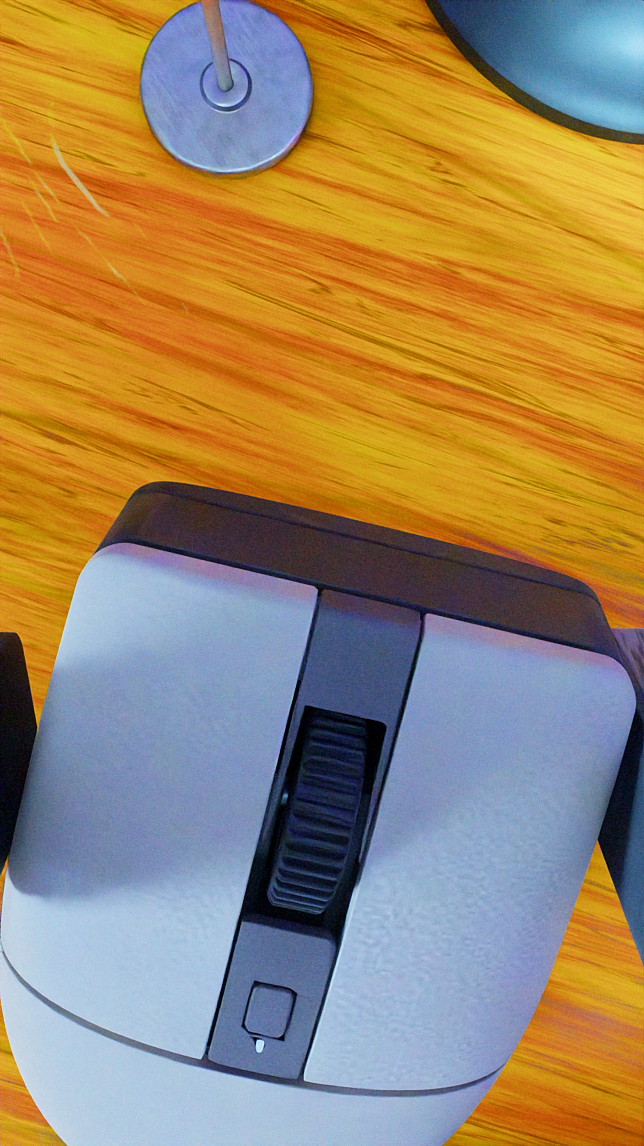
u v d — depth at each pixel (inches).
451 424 6.82
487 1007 4.00
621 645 4.29
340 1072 3.97
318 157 6.64
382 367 6.77
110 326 6.69
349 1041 3.92
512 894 3.83
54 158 6.58
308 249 6.69
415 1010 3.91
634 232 6.76
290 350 6.74
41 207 6.61
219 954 3.81
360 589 3.77
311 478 6.82
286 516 4.23
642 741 3.82
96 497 6.78
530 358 6.81
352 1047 3.93
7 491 6.75
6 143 6.56
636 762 3.89
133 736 3.67
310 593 3.65
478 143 6.67
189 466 6.78
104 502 6.78
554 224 6.74
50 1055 4.24
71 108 6.56
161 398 6.74
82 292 6.66
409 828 3.70
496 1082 7.23
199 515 4.03
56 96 6.55
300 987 3.84
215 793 3.67
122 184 6.61
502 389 6.82
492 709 3.65
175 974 3.85
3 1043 7.07
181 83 6.45
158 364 6.72
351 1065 3.96
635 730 3.90
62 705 3.74
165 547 3.73
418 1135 4.31
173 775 3.67
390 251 6.71
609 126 6.50
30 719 4.65
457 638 3.62
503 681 3.63
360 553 4.07
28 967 4.11
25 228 6.61
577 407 6.85
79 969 3.94
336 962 3.82
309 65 6.49
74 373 6.70
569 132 6.69
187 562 3.64
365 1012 3.88
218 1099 4.05
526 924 3.91
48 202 6.60
